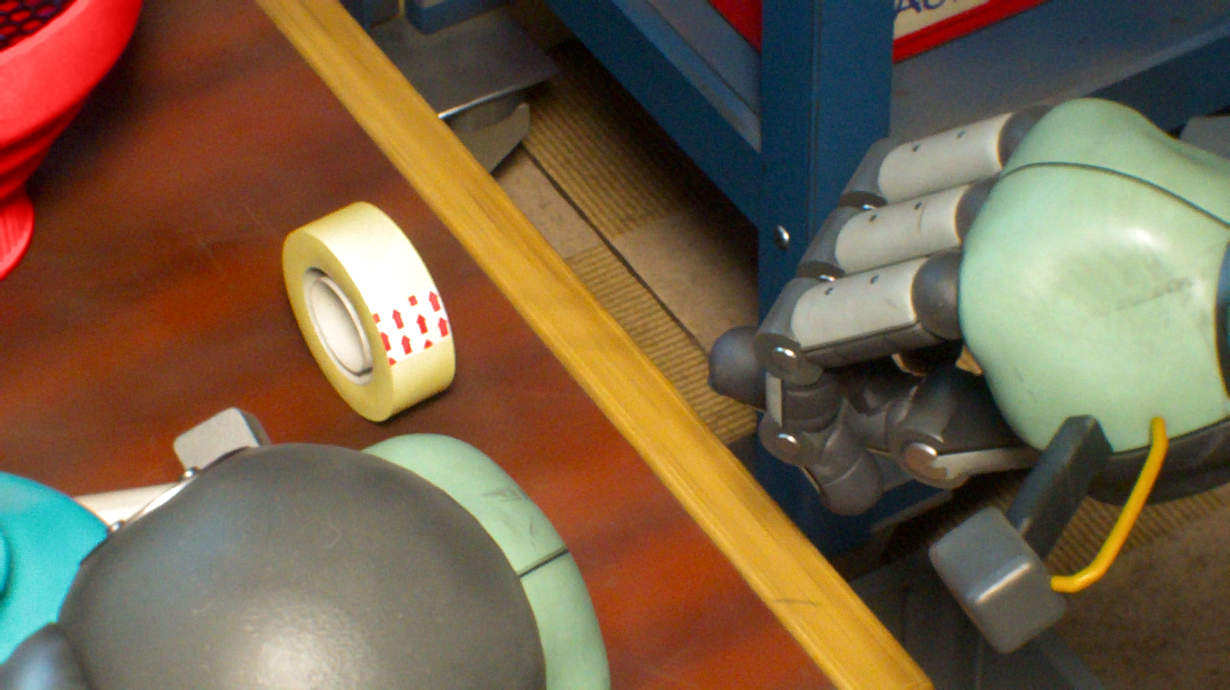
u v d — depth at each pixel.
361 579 0.523
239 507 0.530
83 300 0.996
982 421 0.836
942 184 0.815
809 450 0.838
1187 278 0.750
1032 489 0.750
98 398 0.968
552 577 0.661
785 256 1.356
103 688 0.525
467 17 1.715
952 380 0.856
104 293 0.998
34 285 1.000
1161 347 0.753
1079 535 1.633
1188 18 1.422
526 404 0.963
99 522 0.841
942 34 1.404
